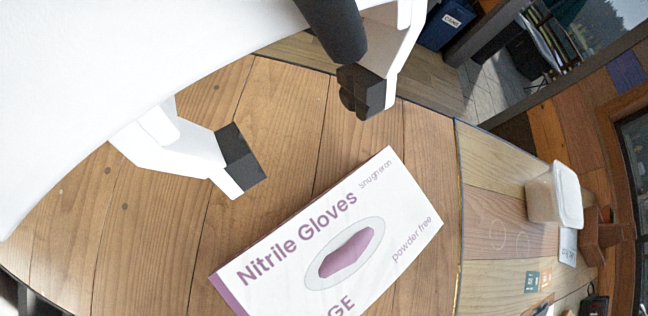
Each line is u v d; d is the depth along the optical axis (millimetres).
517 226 389
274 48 1662
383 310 274
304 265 205
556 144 938
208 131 70
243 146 66
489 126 1511
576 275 431
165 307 213
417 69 2014
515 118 1276
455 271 318
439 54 2226
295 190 297
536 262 379
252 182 73
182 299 222
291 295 193
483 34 1695
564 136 885
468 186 377
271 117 320
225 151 66
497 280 334
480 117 2081
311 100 345
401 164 266
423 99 1897
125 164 249
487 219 368
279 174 298
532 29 2545
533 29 2577
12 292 235
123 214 231
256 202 280
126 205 236
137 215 237
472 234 348
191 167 55
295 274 200
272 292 190
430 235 247
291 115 329
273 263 199
